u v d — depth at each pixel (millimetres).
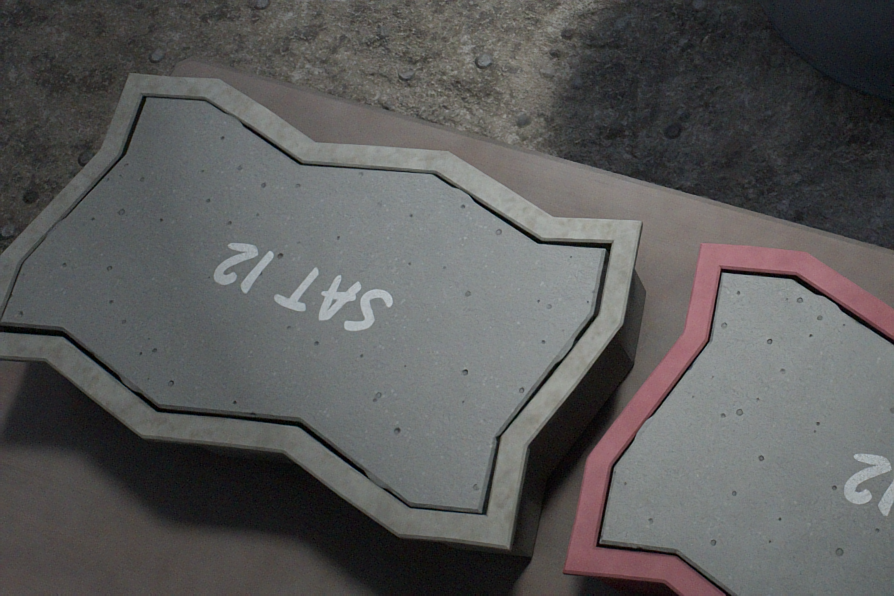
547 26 1004
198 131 653
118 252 629
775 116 952
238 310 610
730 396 567
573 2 1011
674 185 937
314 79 1005
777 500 546
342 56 1011
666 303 658
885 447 551
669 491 552
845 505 542
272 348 600
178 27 1038
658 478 555
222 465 645
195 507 638
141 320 612
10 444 661
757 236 669
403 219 621
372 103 991
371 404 584
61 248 633
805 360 570
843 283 584
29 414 667
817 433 556
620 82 977
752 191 928
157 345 606
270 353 599
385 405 583
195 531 633
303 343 599
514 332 592
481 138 711
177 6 1047
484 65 995
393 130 717
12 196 987
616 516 550
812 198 922
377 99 992
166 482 645
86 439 658
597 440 632
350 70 1005
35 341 615
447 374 586
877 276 653
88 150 998
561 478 626
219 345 603
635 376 644
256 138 648
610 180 691
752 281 588
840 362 568
